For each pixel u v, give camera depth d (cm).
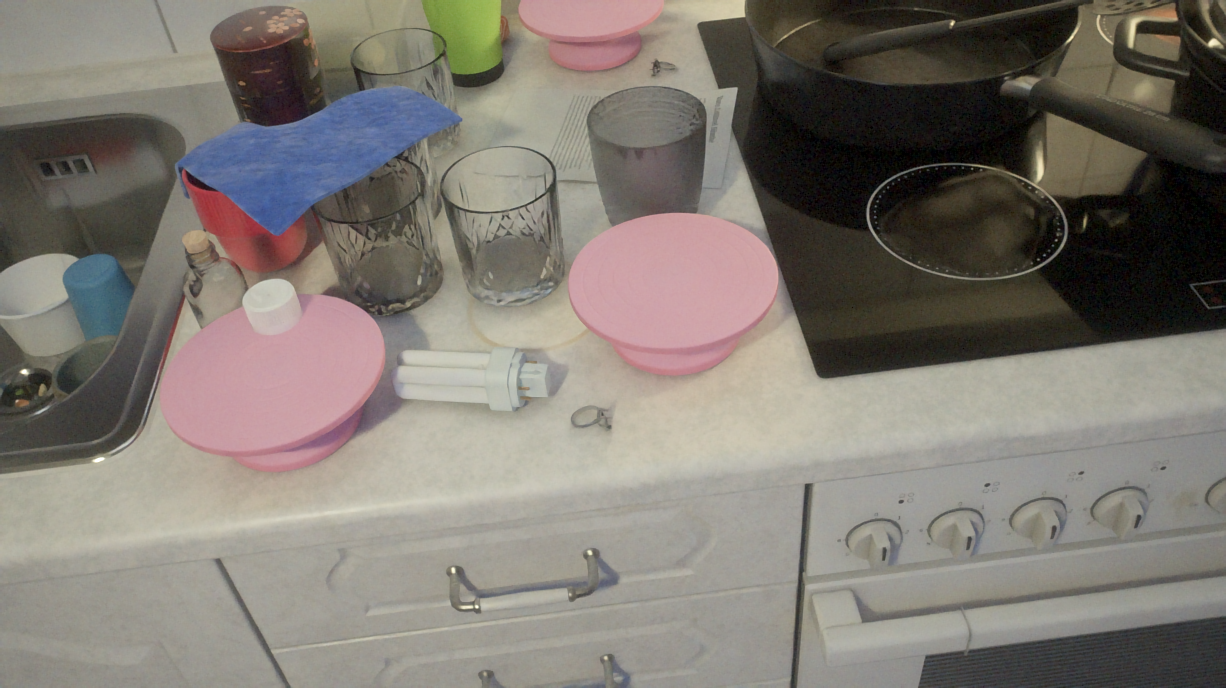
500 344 74.1
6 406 98.5
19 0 104.6
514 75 102.3
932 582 80.6
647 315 67.7
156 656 77.9
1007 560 79.9
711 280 69.8
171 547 64.6
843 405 67.5
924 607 82.9
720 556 76.0
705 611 80.5
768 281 69.3
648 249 72.7
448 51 98.9
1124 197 80.4
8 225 108.1
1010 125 86.7
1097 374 67.8
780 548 76.1
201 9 107.1
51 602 71.8
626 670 85.1
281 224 72.4
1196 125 70.1
